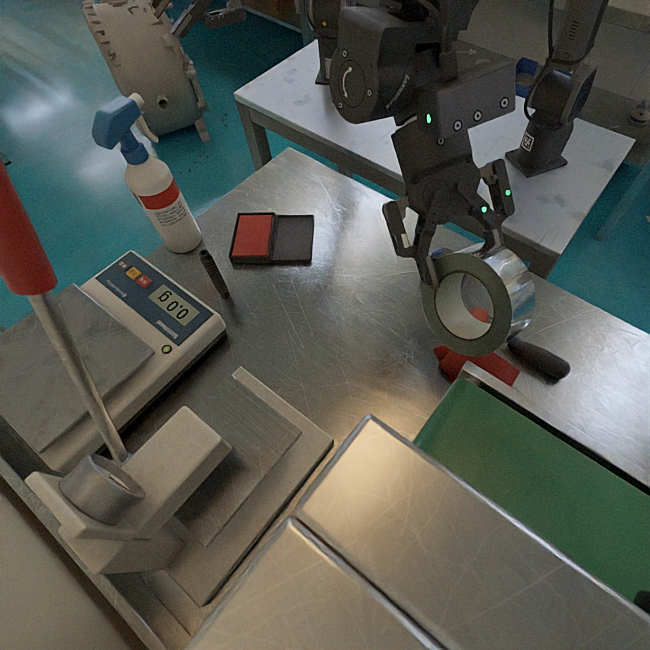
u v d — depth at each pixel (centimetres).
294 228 71.7
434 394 56.6
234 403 48.4
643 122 181.7
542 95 66.2
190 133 215.9
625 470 41.0
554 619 18.9
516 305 39.2
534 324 62.2
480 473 41.1
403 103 34.7
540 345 60.4
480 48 215.3
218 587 44.1
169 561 43.8
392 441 23.1
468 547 20.4
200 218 73.5
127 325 55.7
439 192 39.3
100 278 59.5
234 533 46.1
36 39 261.2
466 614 19.0
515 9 198.5
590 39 56.6
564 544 37.9
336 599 19.3
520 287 39.7
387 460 22.6
